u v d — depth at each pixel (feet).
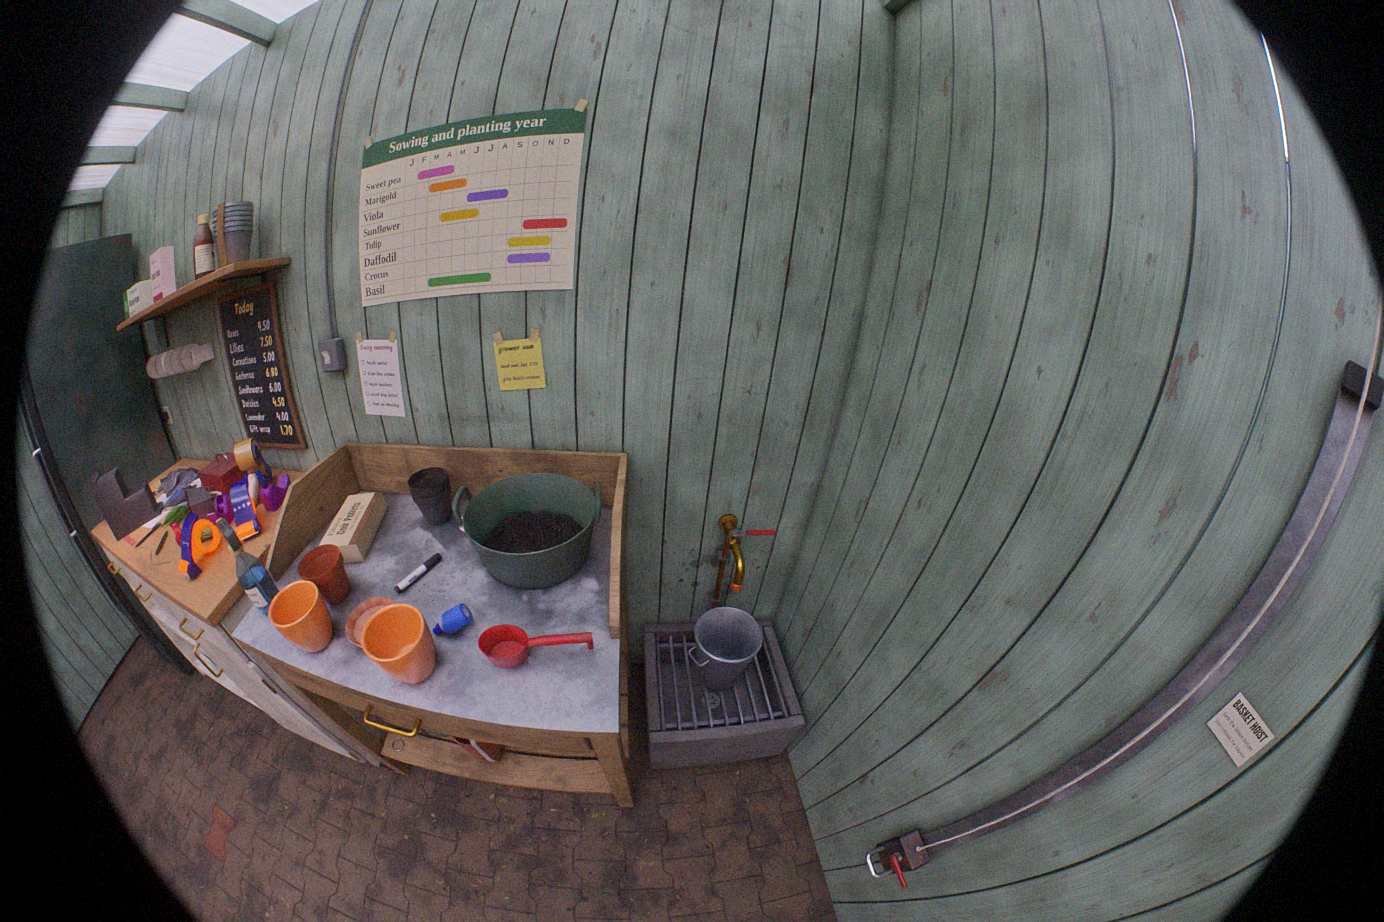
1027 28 0.571
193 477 1.556
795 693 3.341
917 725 1.693
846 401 2.989
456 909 1.138
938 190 1.666
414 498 2.292
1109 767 0.500
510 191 1.898
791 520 3.599
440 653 1.546
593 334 2.505
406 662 1.211
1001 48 0.790
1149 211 0.511
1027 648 1.128
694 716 3.066
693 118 1.864
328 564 1.616
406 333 2.188
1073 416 1.041
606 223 2.151
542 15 1.226
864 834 1.775
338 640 1.325
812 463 3.315
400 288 2.012
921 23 1.215
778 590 4.092
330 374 2.136
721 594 3.969
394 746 2.072
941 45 1.160
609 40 1.458
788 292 2.566
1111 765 0.496
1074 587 0.965
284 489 1.976
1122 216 0.636
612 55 1.526
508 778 2.261
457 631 1.712
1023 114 0.896
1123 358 0.784
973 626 1.486
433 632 1.621
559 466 2.864
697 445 3.053
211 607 0.838
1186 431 0.541
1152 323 0.634
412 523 2.428
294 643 1.048
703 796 2.927
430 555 2.184
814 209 2.281
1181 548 0.531
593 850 2.183
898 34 1.470
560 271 2.243
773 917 1.654
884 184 2.195
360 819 1.477
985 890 0.670
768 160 2.072
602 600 2.187
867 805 1.877
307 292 1.755
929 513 1.957
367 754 2.039
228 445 2.006
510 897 1.476
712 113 1.858
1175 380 0.573
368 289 1.934
